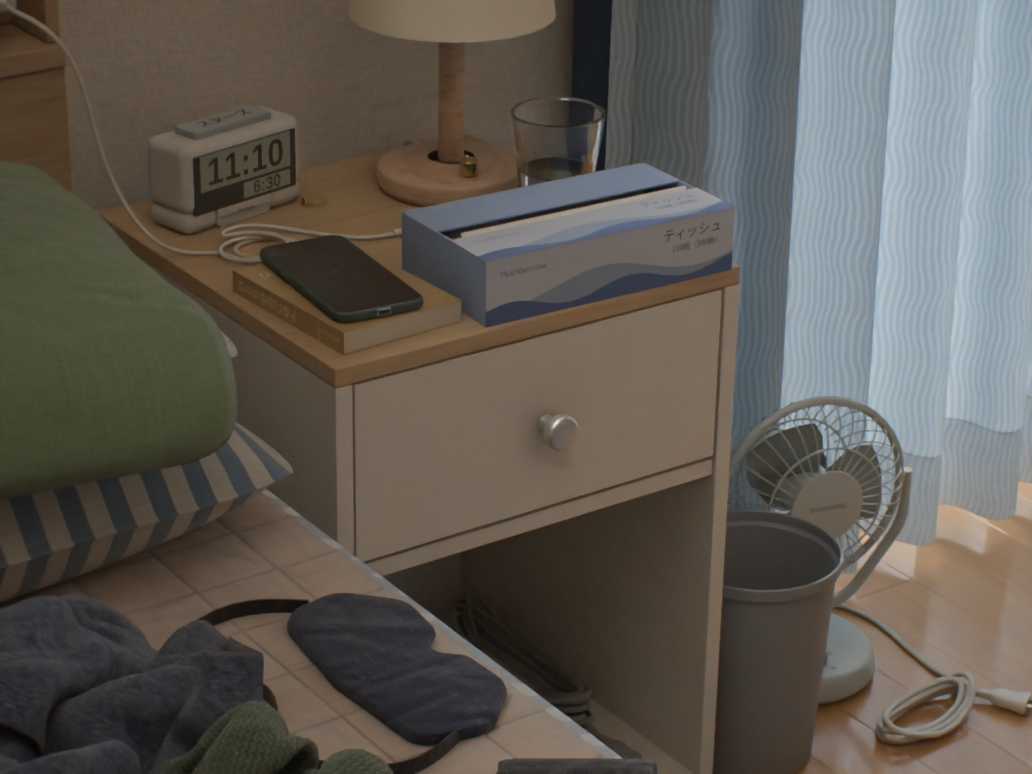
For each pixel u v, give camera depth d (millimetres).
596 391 1944
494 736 1488
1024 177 2490
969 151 2517
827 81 2351
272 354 1866
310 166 2237
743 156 2313
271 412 1889
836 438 2477
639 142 2244
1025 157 2482
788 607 2142
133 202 2146
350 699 1524
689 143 2226
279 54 2178
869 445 2285
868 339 2432
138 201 2148
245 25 2148
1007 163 2496
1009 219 2514
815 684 2211
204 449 1567
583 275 1897
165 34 2107
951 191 2433
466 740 1484
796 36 2252
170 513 1627
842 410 2463
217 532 1717
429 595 2418
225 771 1262
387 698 1508
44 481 1518
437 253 1902
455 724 1483
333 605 1609
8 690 1415
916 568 2589
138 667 1457
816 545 2234
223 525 1726
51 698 1422
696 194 1979
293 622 1590
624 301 1927
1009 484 2630
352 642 1567
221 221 2043
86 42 2068
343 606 1609
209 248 2001
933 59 2393
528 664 2318
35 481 1515
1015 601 2530
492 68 2314
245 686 1397
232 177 2034
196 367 1562
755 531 2263
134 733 1417
